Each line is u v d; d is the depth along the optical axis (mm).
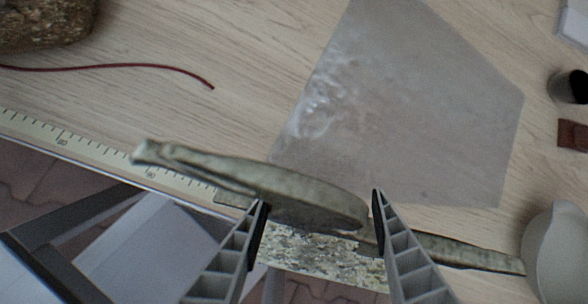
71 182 997
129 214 870
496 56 573
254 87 431
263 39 451
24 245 342
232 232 132
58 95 363
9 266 323
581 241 492
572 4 632
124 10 405
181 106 399
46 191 974
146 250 779
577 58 635
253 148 413
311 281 1135
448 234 465
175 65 408
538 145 554
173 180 377
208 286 113
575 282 475
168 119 391
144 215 869
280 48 455
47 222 385
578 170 567
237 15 448
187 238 810
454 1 574
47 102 359
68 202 983
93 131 365
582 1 644
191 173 99
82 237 974
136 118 381
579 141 528
